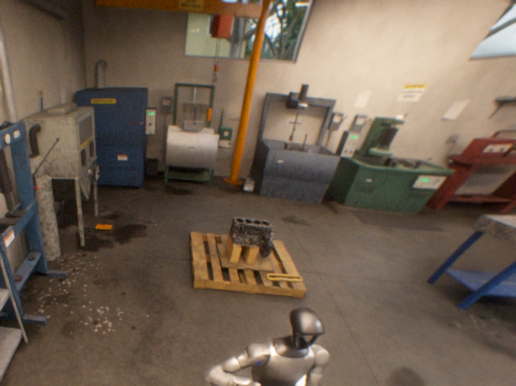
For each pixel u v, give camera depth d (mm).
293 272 3149
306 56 4267
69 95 4375
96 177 3870
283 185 4936
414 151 4852
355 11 3864
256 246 3111
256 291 3033
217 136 4766
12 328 2519
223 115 5130
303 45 4185
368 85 4364
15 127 2174
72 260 3552
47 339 2621
